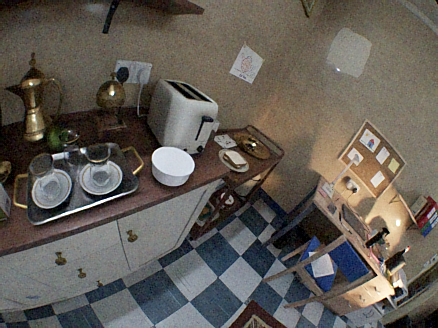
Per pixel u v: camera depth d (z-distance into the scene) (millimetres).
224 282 967
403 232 673
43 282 191
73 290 364
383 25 449
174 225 642
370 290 548
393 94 674
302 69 1268
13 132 216
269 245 1392
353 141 1076
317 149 1364
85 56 327
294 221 1080
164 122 466
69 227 204
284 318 787
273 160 1141
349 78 967
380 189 918
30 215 151
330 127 1228
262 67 1019
